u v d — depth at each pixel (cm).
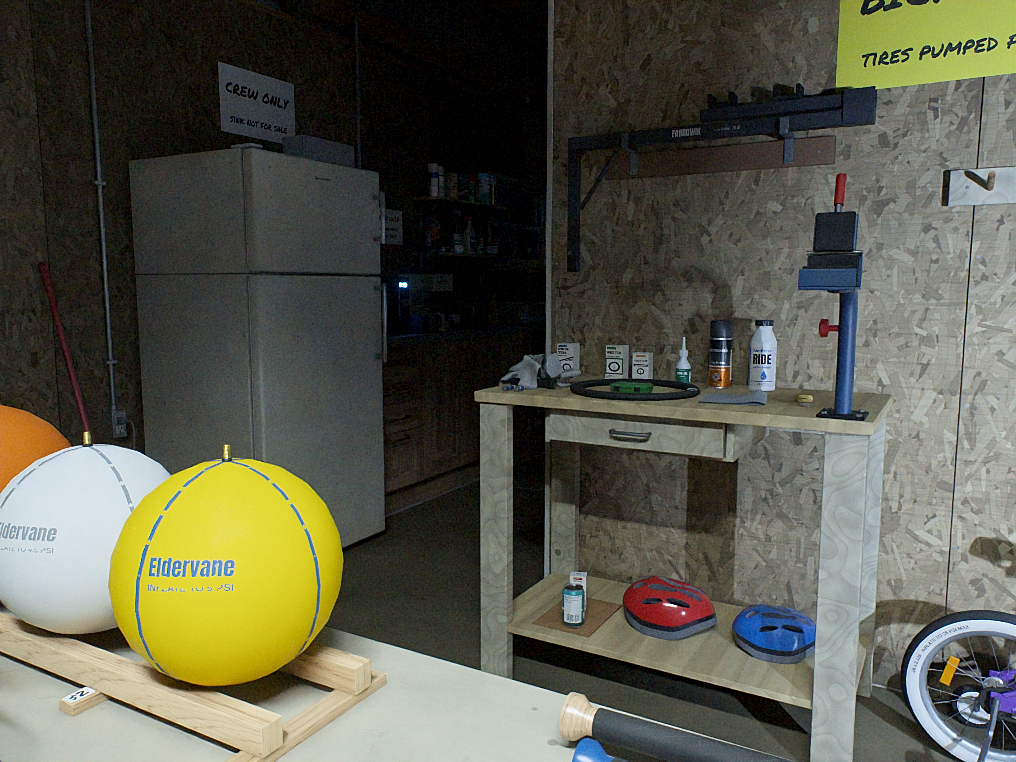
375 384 348.7
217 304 299.0
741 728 207.9
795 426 180.3
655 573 259.4
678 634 218.1
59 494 81.2
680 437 197.8
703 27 233.7
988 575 211.8
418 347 399.9
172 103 335.5
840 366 178.2
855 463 175.9
